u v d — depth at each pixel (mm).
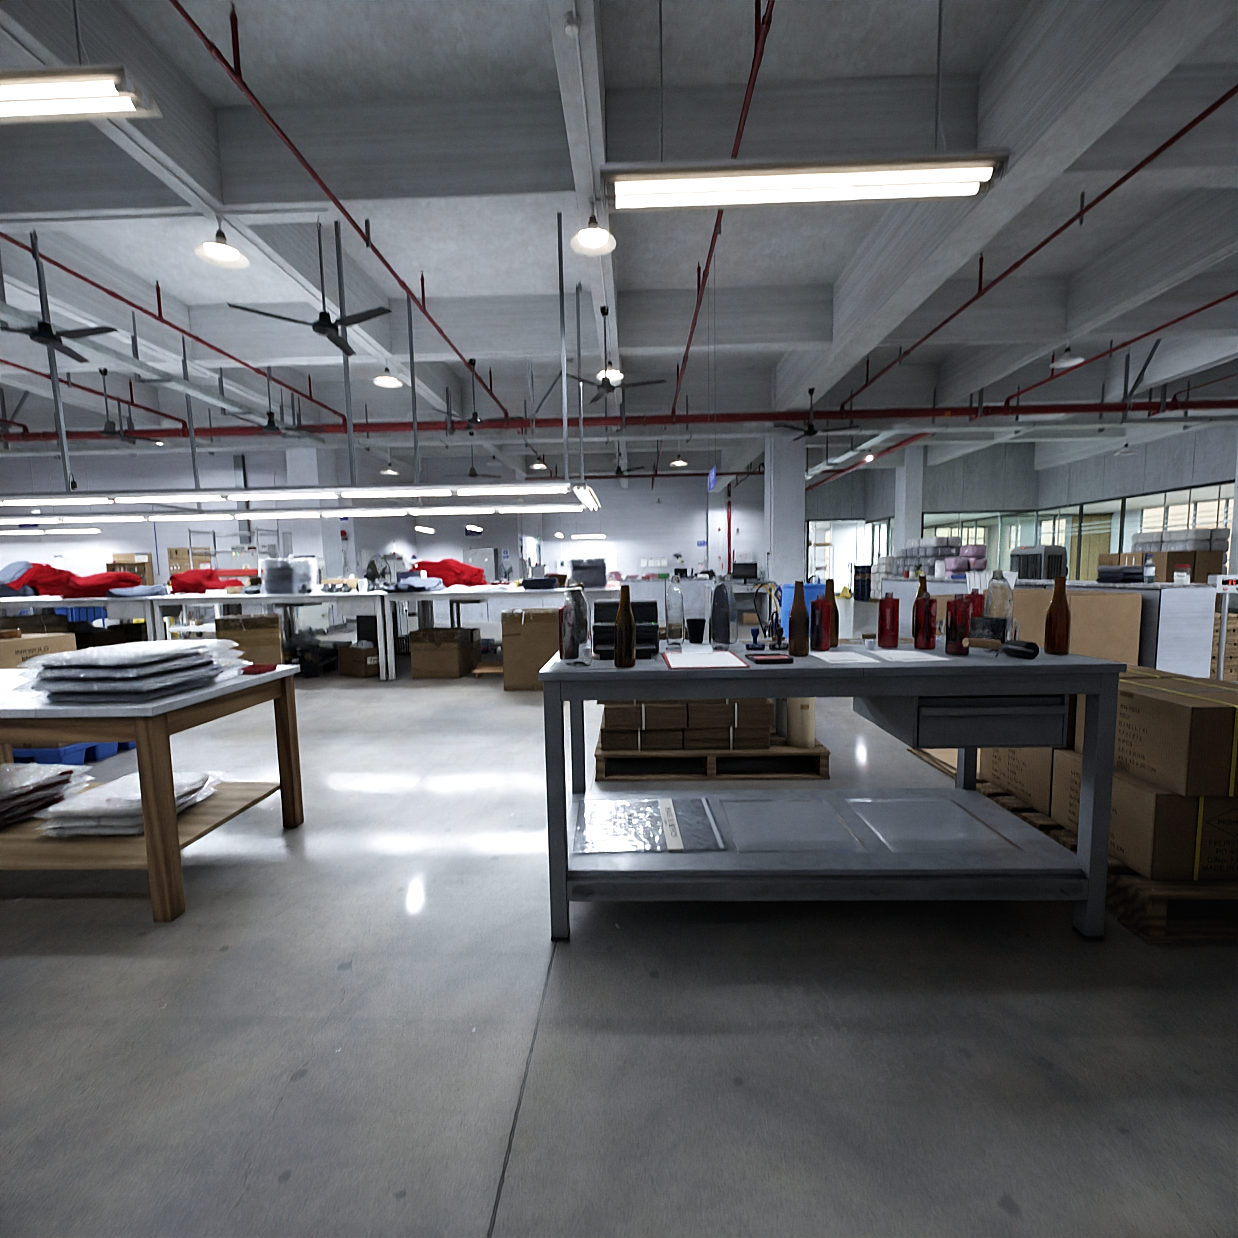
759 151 4571
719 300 7815
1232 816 1667
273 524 13252
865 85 4506
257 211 4791
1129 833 1765
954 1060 1263
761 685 1611
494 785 2958
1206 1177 1013
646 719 2976
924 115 4515
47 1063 1301
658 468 17863
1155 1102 1155
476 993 1493
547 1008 1436
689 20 4002
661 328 7869
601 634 1912
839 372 8364
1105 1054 1270
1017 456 17429
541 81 4475
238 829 2497
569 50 3377
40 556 13471
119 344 8087
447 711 4580
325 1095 1207
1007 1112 1140
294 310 7979
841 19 4016
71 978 1579
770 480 11206
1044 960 1575
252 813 2665
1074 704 2085
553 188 4639
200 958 1652
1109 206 6188
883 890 1656
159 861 1810
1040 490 17420
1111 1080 1206
